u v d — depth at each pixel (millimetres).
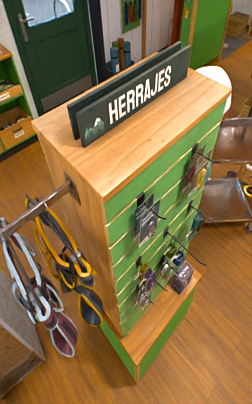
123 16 3712
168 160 712
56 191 670
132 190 639
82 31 3367
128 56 3749
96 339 1855
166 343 1830
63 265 718
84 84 3773
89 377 1722
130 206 673
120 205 630
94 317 1070
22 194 2697
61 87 3517
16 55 2913
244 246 2277
